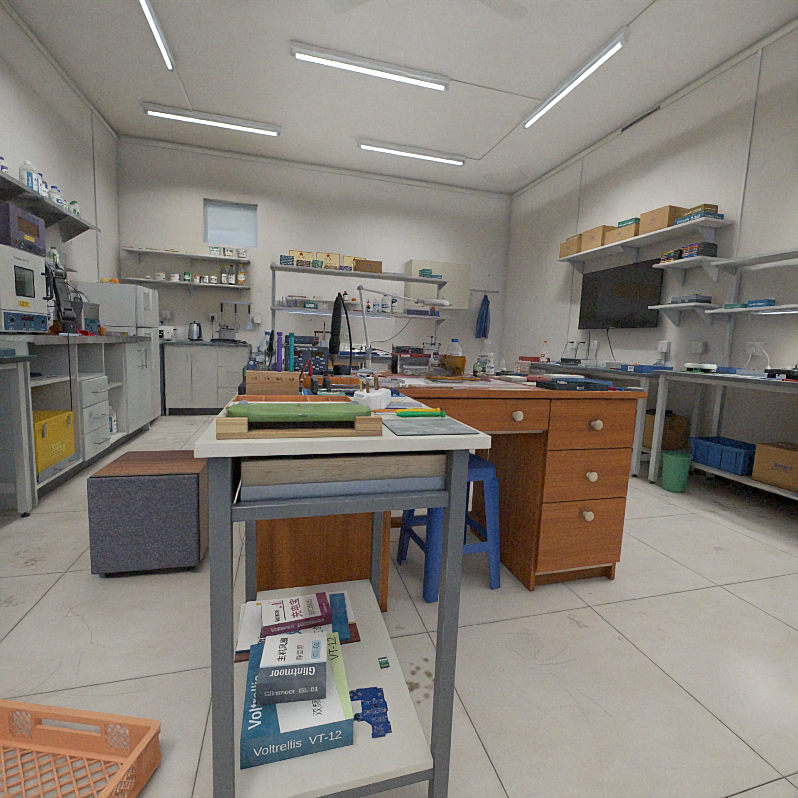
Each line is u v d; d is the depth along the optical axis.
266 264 5.103
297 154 4.854
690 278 3.267
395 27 2.830
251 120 4.131
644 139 3.696
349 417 0.626
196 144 4.705
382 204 5.392
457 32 2.851
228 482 0.578
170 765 0.870
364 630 1.057
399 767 0.719
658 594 1.564
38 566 1.574
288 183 5.058
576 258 4.298
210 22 2.854
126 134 4.534
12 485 1.944
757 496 2.717
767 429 2.738
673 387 3.403
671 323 3.425
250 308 5.115
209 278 4.951
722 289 3.028
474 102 3.665
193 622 1.306
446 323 5.829
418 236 5.571
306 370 1.468
